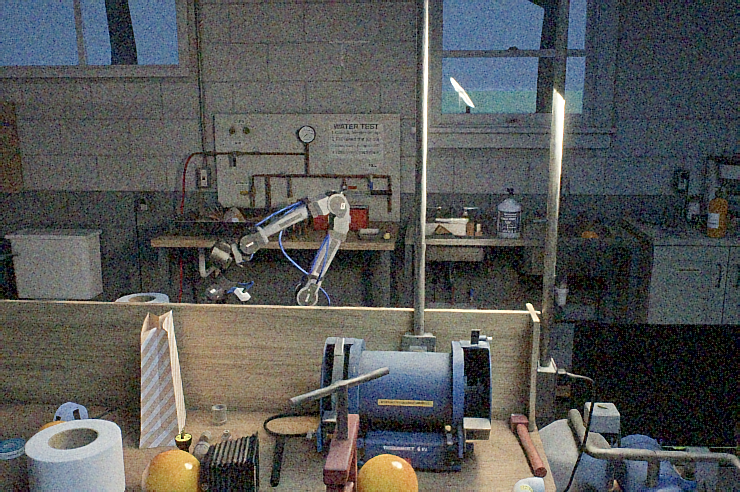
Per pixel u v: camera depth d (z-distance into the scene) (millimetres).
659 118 3732
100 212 4116
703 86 3677
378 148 3865
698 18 3607
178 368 1503
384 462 1145
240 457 1146
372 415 1303
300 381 1535
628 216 3842
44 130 4037
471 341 1300
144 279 4184
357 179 3913
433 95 3827
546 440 1813
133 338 1547
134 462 1345
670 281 3326
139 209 4045
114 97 3960
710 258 3279
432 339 1448
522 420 1452
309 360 1523
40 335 1565
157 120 3967
